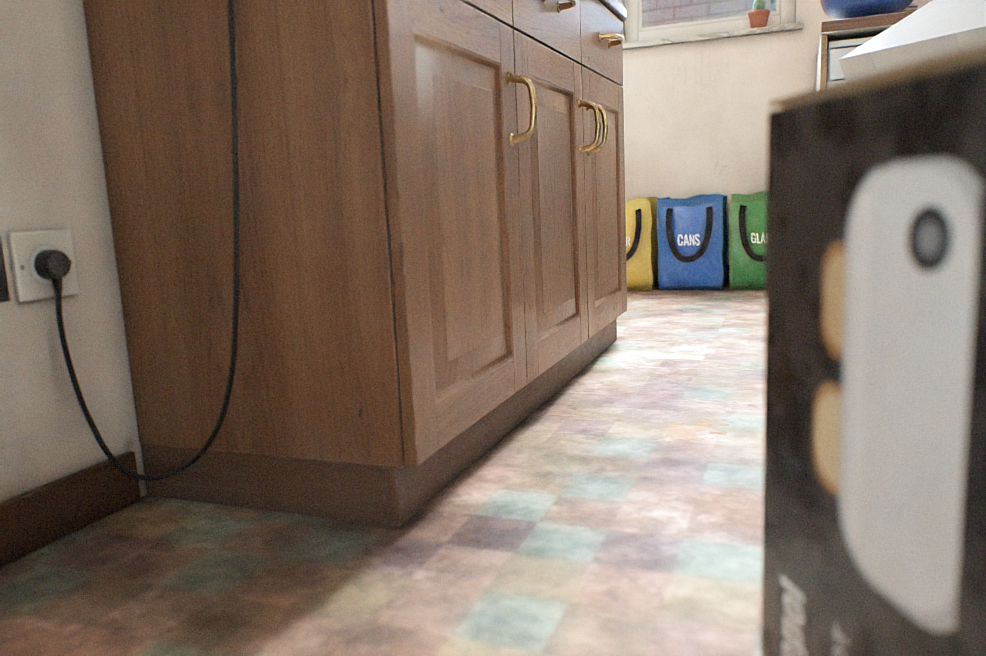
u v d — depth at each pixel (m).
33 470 0.971
